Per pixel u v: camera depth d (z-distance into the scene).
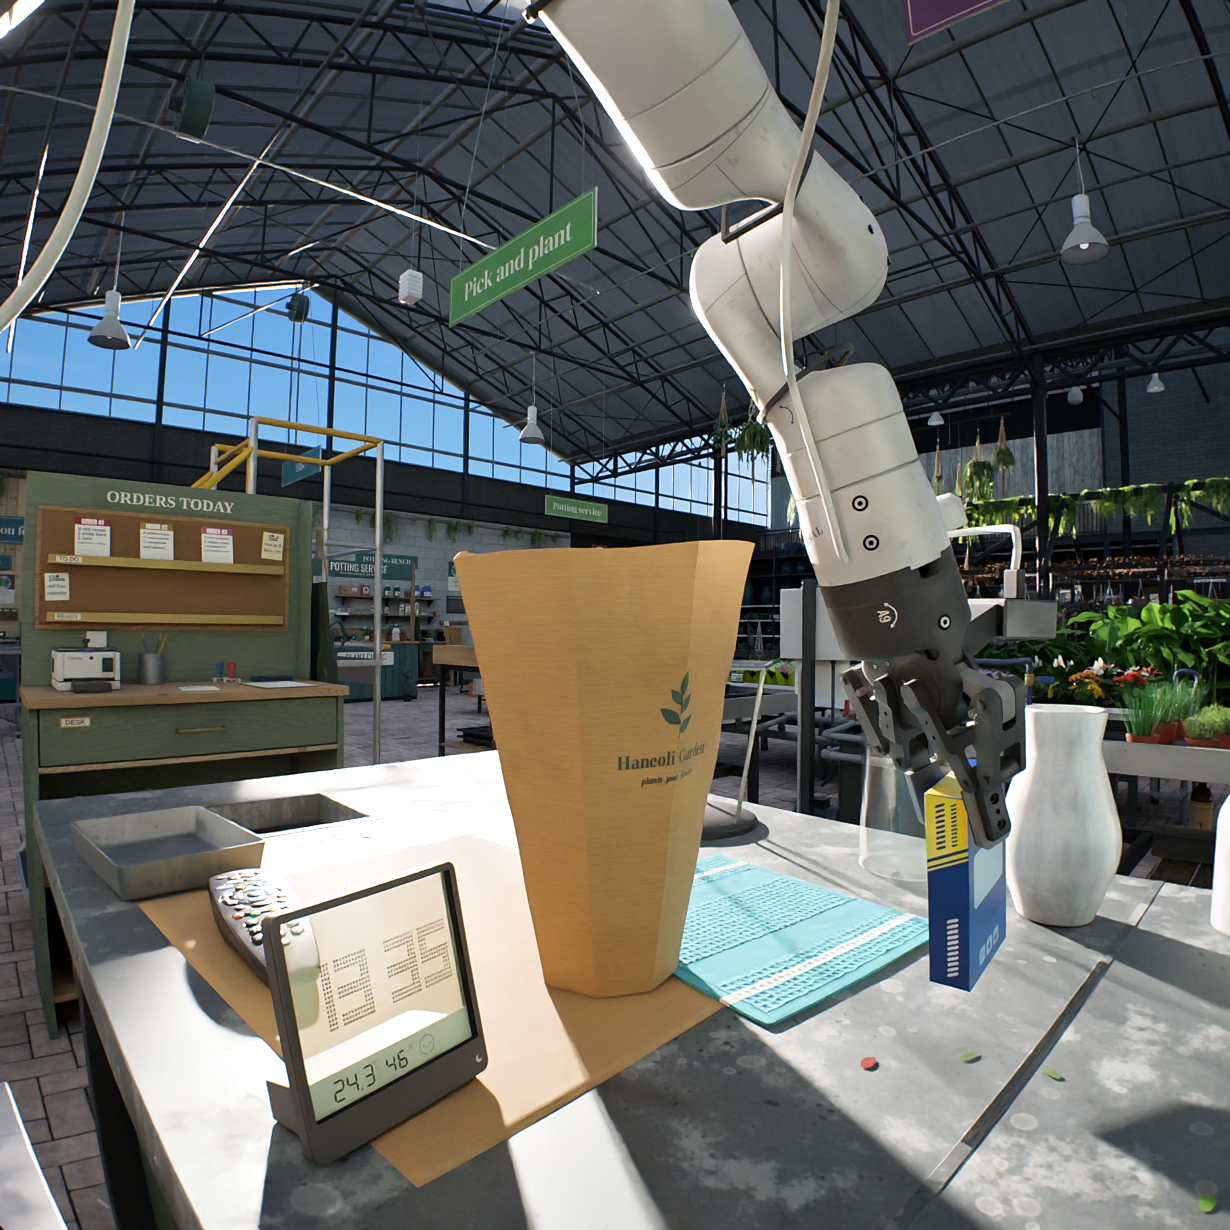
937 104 7.190
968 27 6.306
